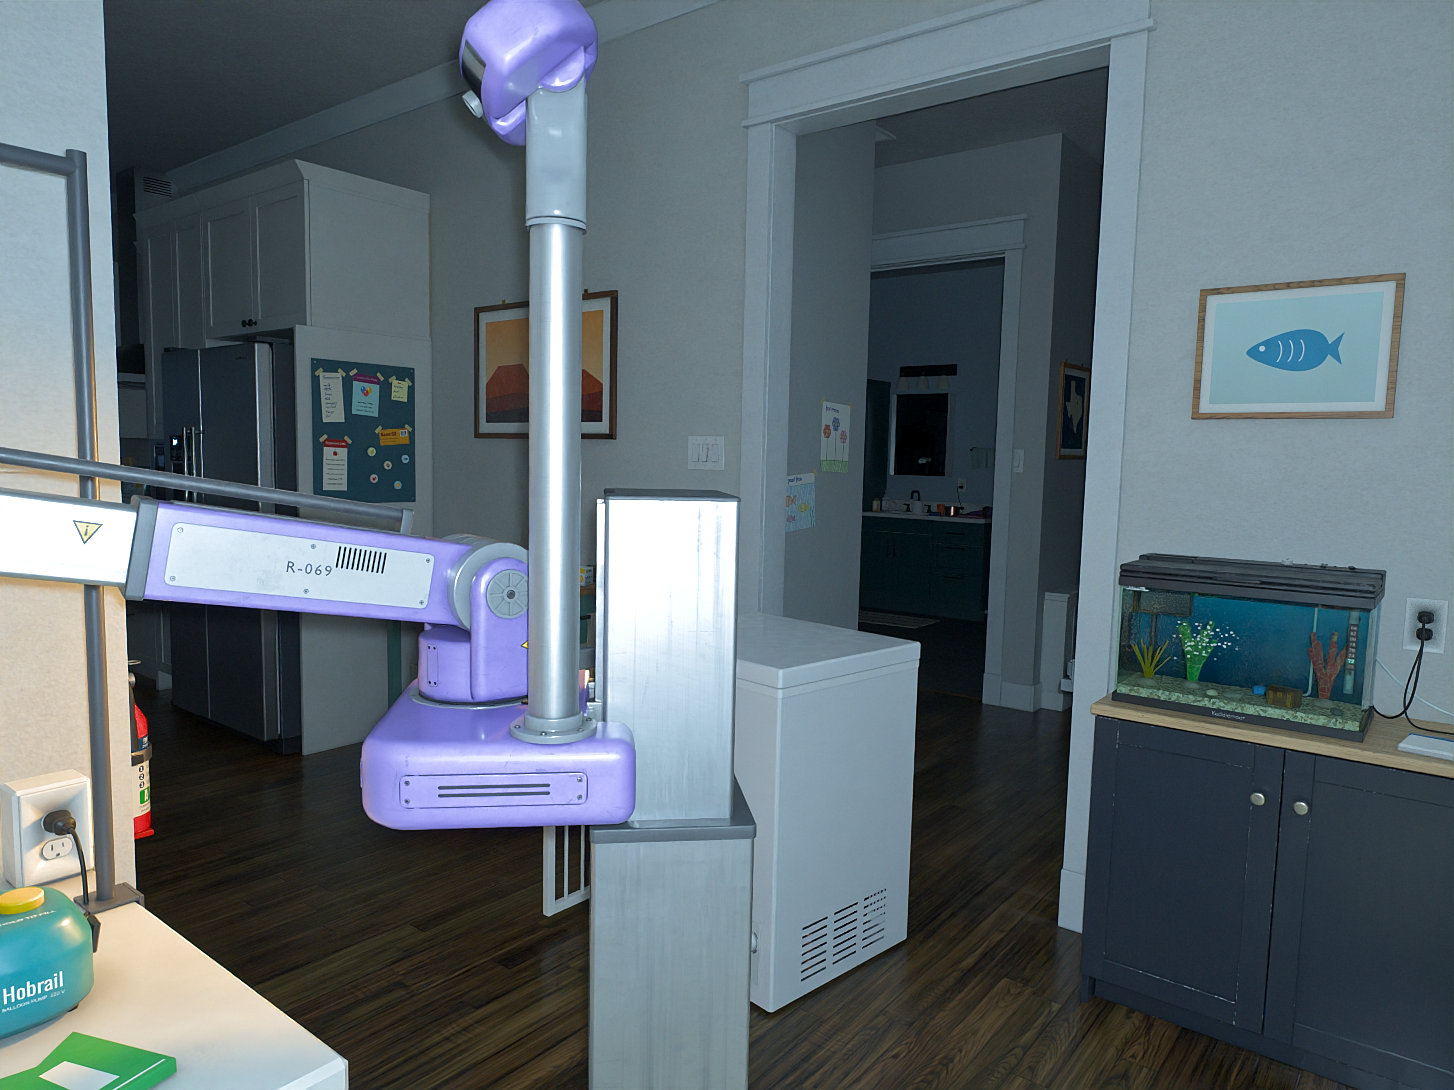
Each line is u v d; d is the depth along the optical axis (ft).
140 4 12.110
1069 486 17.663
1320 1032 6.703
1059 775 13.495
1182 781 7.185
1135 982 7.470
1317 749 6.607
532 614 3.173
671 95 11.513
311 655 13.603
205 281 14.995
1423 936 6.316
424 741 3.113
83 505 2.867
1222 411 7.989
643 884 3.491
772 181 10.686
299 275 13.237
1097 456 8.614
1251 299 7.808
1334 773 6.556
